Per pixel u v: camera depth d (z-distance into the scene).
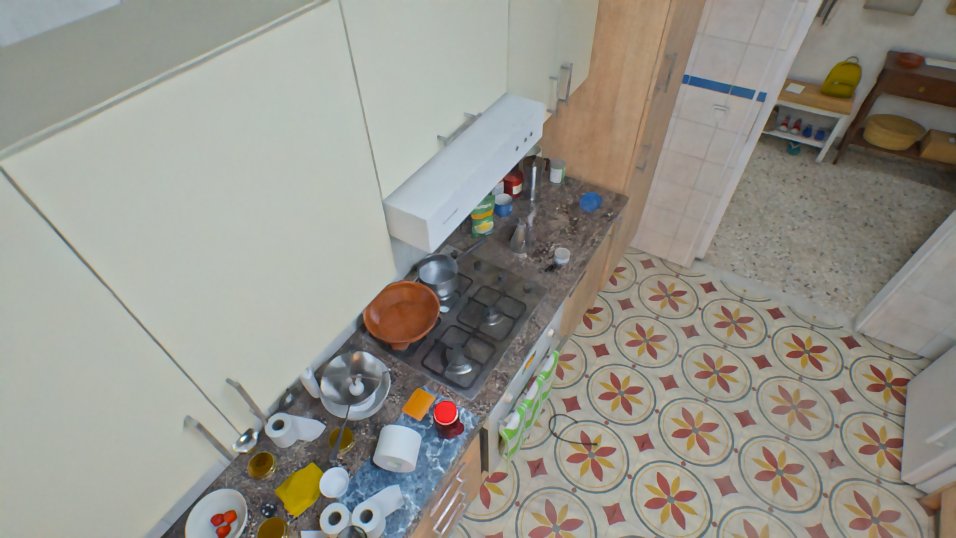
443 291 1.939
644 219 3.221
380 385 1.739
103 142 0.628
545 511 2.309
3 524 0.708
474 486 2.136
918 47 3.458
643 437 2.528
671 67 1.963
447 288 1.936
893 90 3.445
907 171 3.870
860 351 2.815
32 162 0.573
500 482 2.405
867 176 3.847
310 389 1.680
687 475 2.394
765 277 3.206
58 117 0.607
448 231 1.255
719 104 2.503
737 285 3.170
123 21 0.807
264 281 0.958
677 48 2.105
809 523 2.234
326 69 0.887
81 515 0.812
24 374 0.654
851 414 2.568
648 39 1.903
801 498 2.305
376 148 1.091
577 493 2.357
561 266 2.115
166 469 0.931
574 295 2.393
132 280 0.731
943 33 3.343
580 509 2.309
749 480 2.368
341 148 0.997
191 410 0.927
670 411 2.616
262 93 0.795
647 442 2.509
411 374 1.790
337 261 1.128
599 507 2.312
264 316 0.996
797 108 3.812
